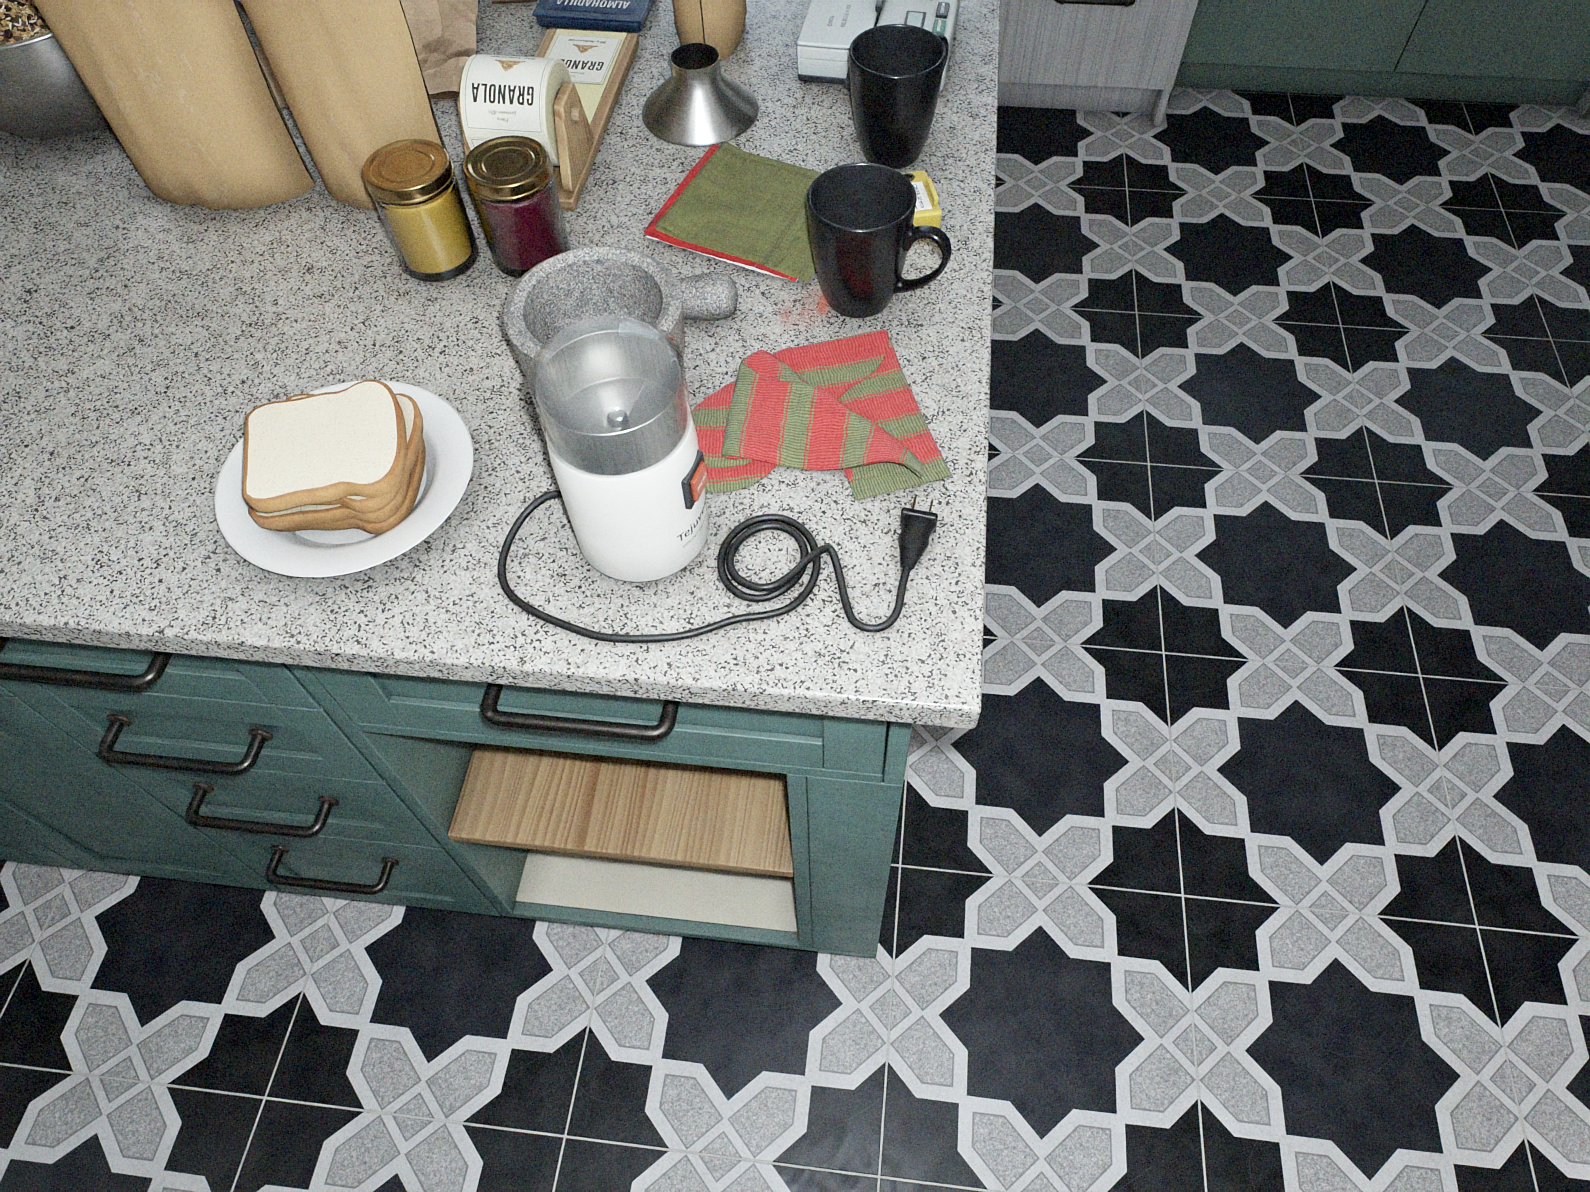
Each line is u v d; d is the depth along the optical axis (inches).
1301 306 86.38
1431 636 69.37
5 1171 53.89
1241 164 96.58
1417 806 63.07
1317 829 62.41
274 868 50.30
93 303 36.62
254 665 34.16
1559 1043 55.84
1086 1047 56.15
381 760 39.95
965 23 45.21
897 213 34.14
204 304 36.49
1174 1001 57.33
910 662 28.33
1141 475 77.12
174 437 33.18
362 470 29.08
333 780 42.25
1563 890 60.20
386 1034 57.14
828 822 40.00
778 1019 57.20
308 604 29.69
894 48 38.51
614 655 28.61
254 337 35.56
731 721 34.11
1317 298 86.85
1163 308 86.54
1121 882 60.91
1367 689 67.35
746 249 36.70
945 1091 55.12
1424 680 67.62
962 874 61.33
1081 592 71.72
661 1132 54.32
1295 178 95.34
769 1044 56.52
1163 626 70.15
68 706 38.98
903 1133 54.09
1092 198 94.33
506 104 36.21
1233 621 70.26
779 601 29.46
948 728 66.40
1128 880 60.97
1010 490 76.59
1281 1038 56.22
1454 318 85.31
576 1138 54.27
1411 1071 55.24
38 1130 54.90
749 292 36.32
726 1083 55.52
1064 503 75.86
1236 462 77.62
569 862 57.75
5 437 33.31
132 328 35.90
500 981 58.54
